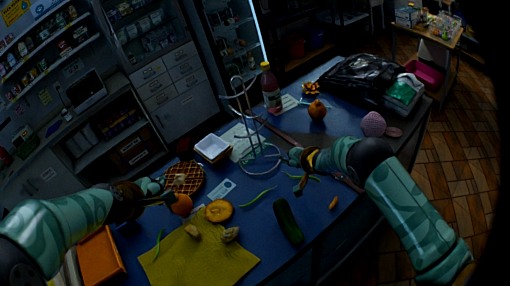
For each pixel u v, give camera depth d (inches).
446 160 58.53
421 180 58.46
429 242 7.32
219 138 36.38
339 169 13.87
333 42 128.52
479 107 64.65
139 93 79.70
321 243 27.44
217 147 36.68
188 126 97.53
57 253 5.40
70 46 62.18
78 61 72.99
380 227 54.85
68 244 6.45
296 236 23.61
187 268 25.90
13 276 3.14
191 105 93.44
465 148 57.44
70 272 26.30
